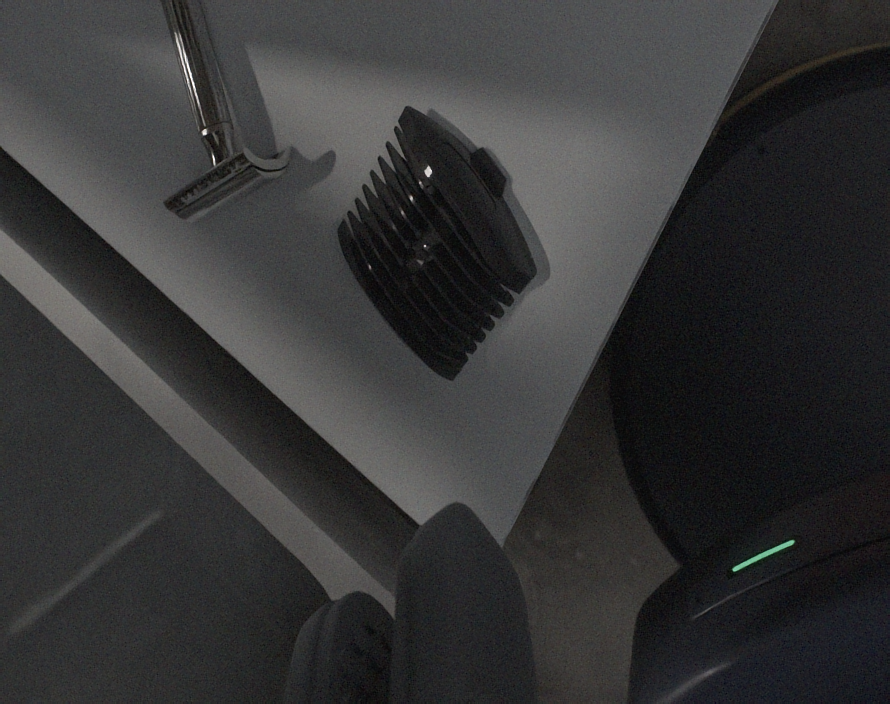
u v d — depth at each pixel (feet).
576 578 3.773
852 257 1.984
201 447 0.851
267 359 0.764
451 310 0.602
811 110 1.917
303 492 0.820
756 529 0.940
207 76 0.626
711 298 2.202
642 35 0.492
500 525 0.688
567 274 0.574
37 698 2.013
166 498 2.615
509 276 0.559
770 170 2.010
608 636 3.797
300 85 0.634
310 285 0.703
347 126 0.625
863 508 0.814
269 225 0.703
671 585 1.020
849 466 2.169
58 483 2.030
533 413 0.631
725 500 2.392
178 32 0.617
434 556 0.239
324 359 0.726
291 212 0.685
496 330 0.622
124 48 0.718
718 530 2.439
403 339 0.605
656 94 0.500
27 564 2.072
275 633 2.534
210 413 0.838
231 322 0.772
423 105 0.585
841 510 0.838
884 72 1.821
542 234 0.573
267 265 0.721
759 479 2.314
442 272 0.596
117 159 0.774
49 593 2.202
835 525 0.823
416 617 0.223
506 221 0.562
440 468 0.700
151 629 2.318
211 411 0.841
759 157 2.013
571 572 3.775
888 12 2.408
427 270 0.577
